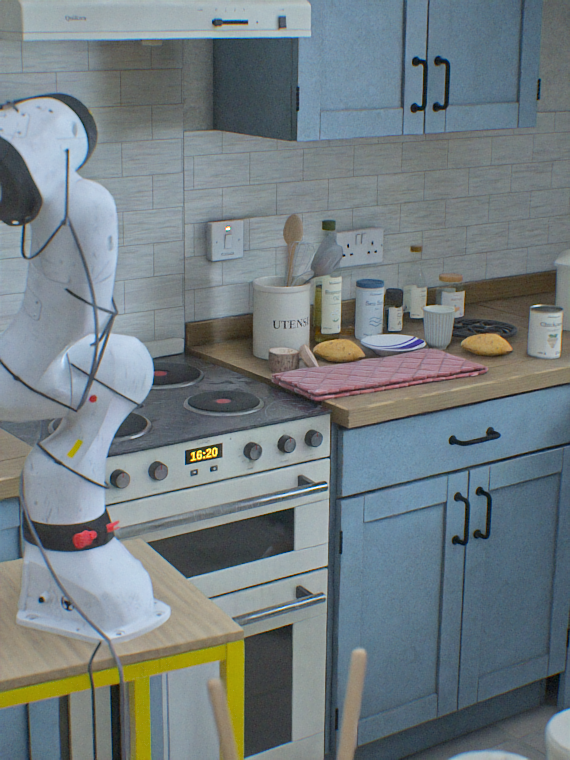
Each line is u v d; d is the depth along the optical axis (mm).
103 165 3098
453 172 3695
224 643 1941
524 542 3310
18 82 2940
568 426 3294
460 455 3108
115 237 1782
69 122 1760
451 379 3073
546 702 3597
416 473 3042
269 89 3044
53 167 1724
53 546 1934
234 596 2833
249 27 2663
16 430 2713
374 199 3561
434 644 3210
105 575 1927
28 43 2933
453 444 3084
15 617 1976
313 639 2984
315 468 2881
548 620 3425
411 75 3134
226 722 1168
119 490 2621
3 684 1798
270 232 3398
